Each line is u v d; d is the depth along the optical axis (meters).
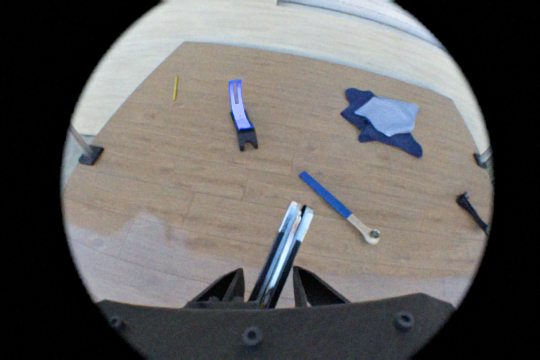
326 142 0.567
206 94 0.627
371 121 0.596
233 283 0.093
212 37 0.854
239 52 0.798
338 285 0.373
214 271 0.364
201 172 0.473
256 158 0.511
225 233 0.404
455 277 0.395
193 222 0.408
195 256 0.374
